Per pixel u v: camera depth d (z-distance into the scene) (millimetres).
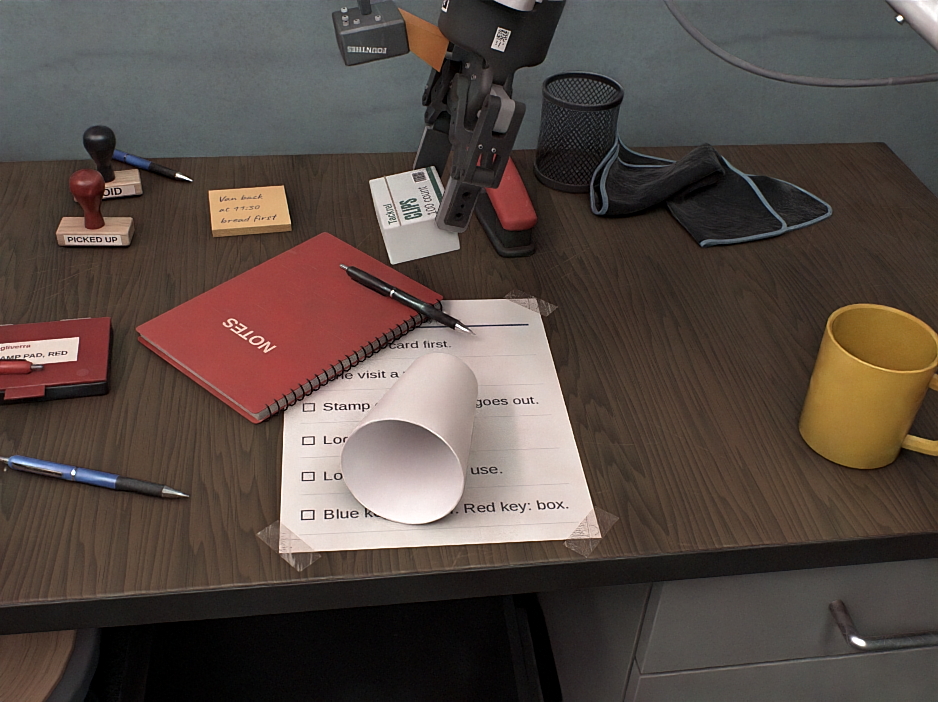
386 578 688
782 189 1096
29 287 915
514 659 1080
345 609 1198
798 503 757
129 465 753
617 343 895
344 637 1225
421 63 1112
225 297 897
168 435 780
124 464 754
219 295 899
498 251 989
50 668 952
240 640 1208
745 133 1220
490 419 811
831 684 882
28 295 906
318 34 1077
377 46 667
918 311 955
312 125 1137
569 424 811
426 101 780
